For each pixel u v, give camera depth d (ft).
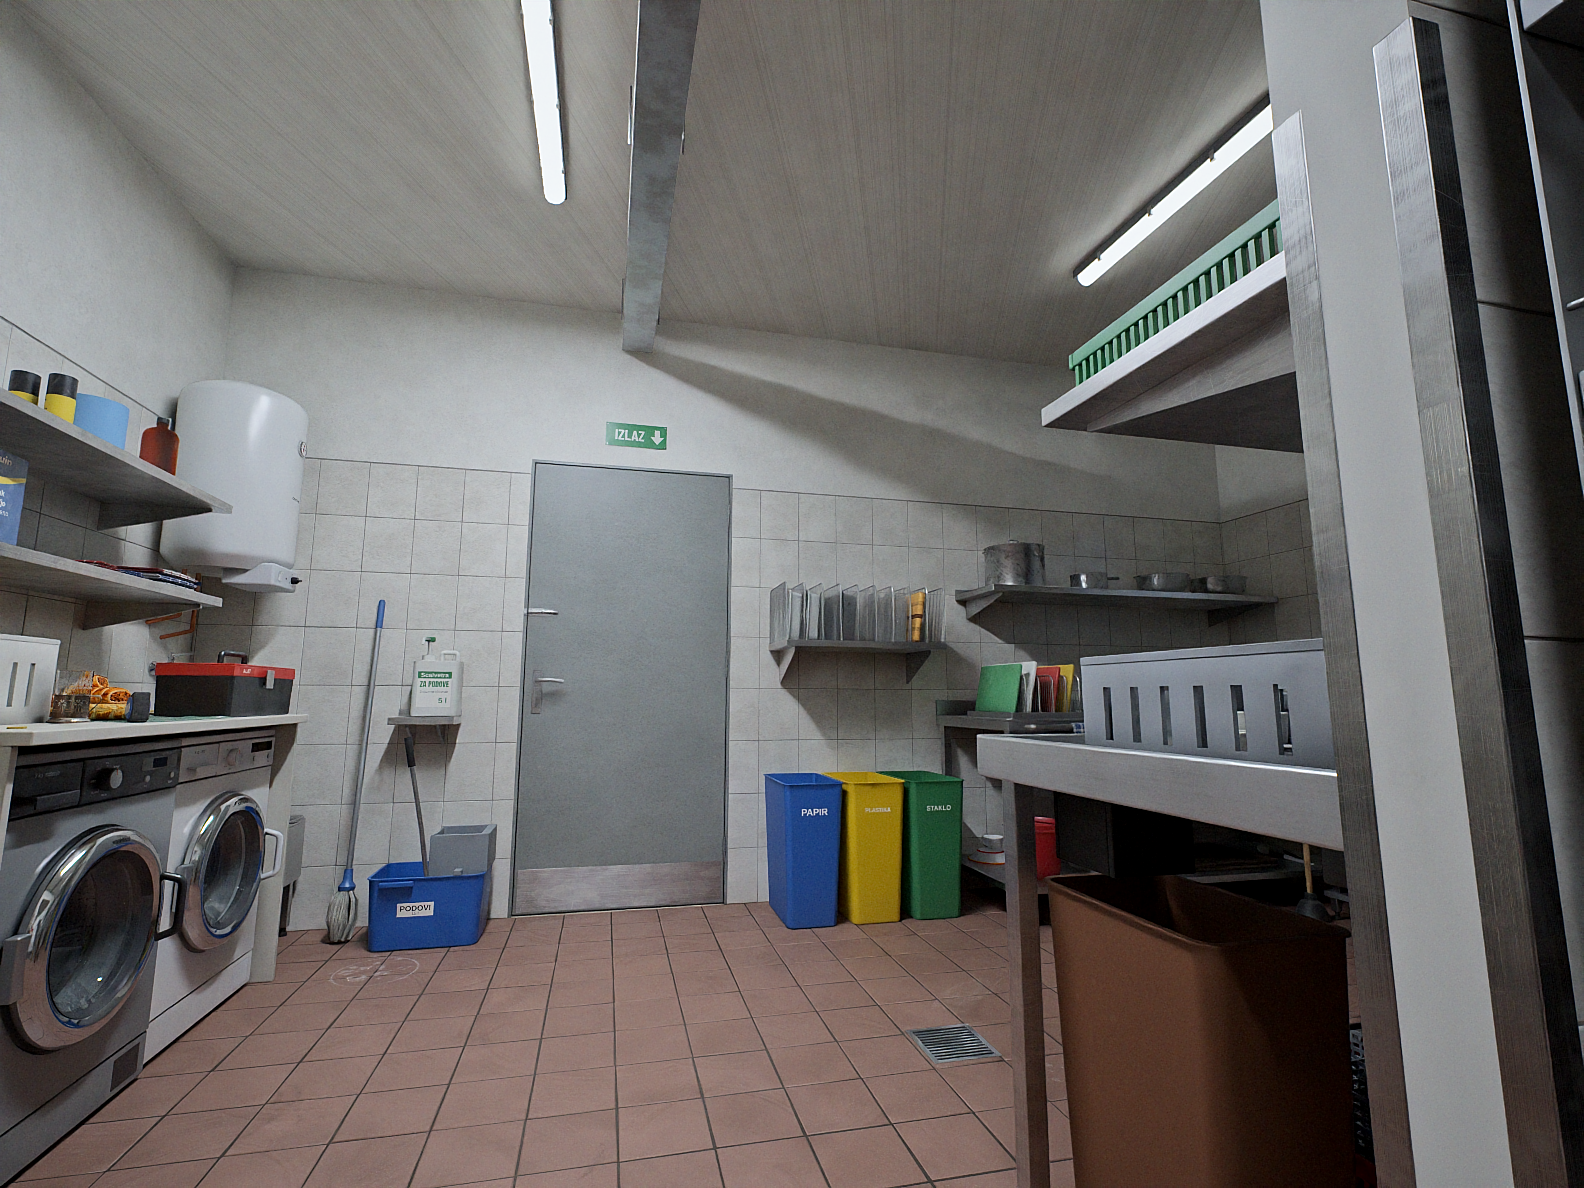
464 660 10.759
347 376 10.913
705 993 7.804
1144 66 7.290
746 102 7.753
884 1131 5.342
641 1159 5.009
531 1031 6.908
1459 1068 1.664
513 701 10.841
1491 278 1.793
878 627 12.355
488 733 10.701
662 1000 7.618
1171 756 2.835
